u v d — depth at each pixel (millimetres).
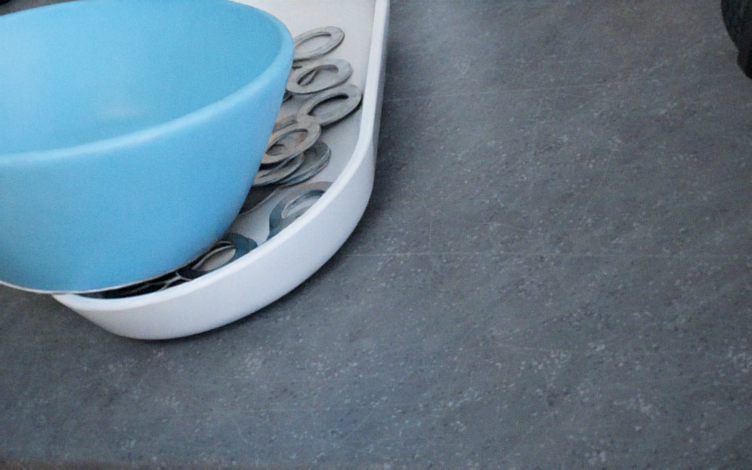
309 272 592
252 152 599
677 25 641
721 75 599
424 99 678
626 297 519
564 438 479
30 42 681
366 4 739
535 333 524
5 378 638
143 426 573
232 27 661
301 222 578
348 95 683
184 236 597
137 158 557
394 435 512
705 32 628
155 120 681
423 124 661
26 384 627
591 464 465
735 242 519
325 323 577
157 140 556
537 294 540
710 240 525
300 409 543
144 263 596
